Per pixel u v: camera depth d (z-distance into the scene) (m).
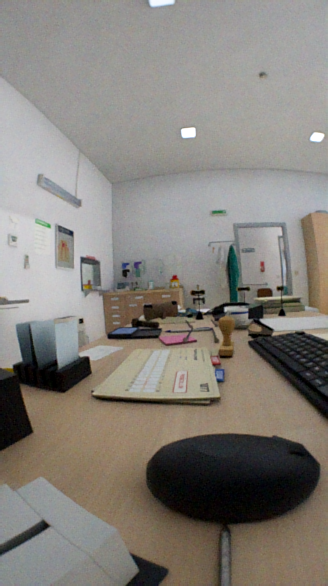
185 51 1.160
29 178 1.893
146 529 0.066
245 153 3.184
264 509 0.061
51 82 1.351
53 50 0.900
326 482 0.071
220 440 0.103
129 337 0.576
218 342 0.470
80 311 3.036
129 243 4.259
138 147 3.048
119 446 0.146
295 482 0.066
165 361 0.348
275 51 0.937
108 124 2.368
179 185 4.018
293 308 0.861
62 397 0.232
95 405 0.217
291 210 3.608
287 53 0.909
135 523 0.071
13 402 0.140
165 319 0.929
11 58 0.783
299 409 0.166
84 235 3.207
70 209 2.787
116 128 2.487
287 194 3.601
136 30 0.857
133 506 0.084
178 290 3.511
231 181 3.814
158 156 3.371
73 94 1.648
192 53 1.184
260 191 3.712
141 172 3.922
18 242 1.847
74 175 2.816
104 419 0.188
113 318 3.766
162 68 1.420
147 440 0.155
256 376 0.266
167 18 0.716
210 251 3.967
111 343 0.531
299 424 0.143
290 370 0.244
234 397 0.218
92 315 3.388
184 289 4.089
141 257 4.223
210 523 0.068
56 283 2.502
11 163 1.580
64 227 2.626
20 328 0.280
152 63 1.338
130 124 2.432
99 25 0.726
